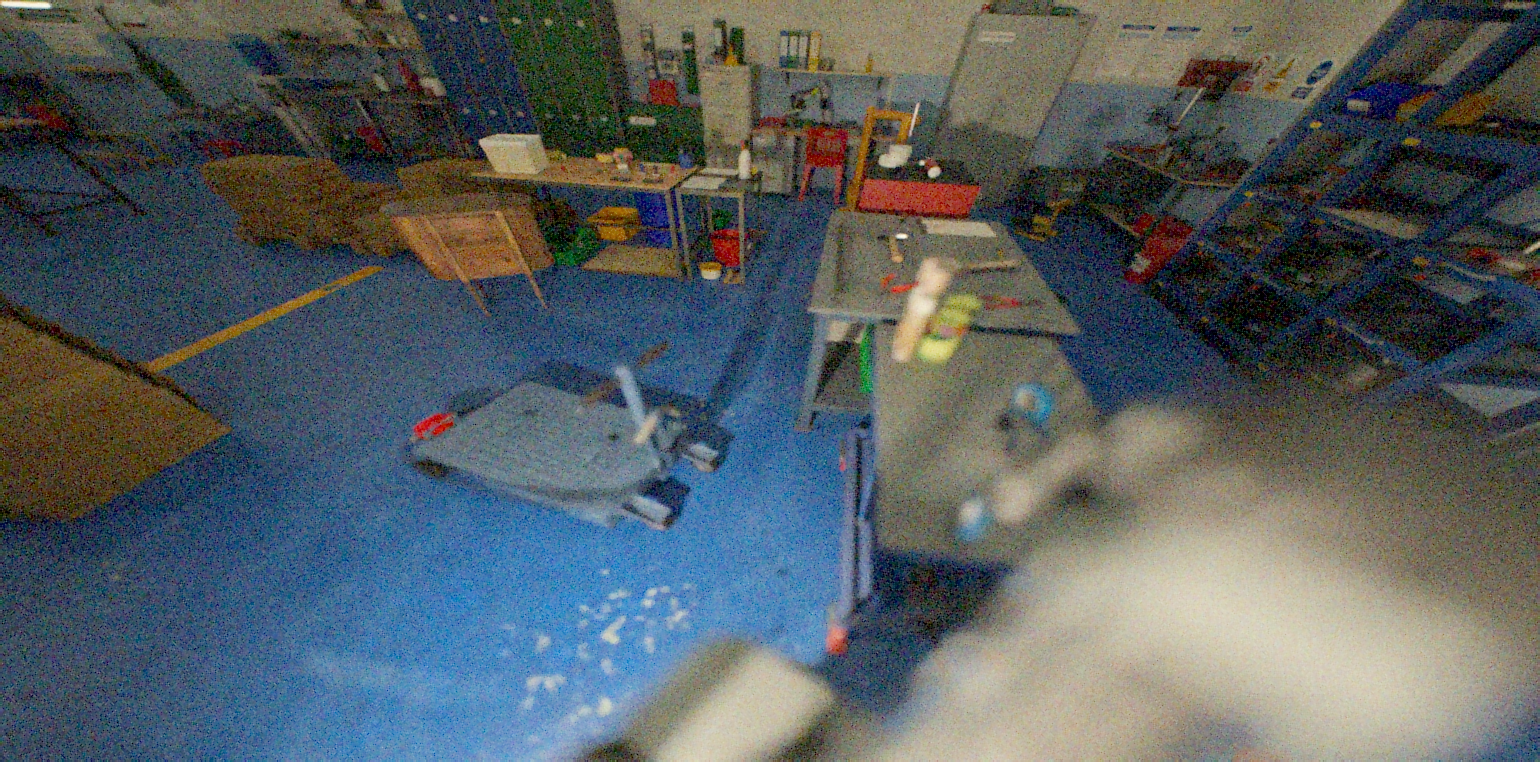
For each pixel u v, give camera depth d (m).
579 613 1.296
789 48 4.002
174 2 4.532
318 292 2.775
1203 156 3.100
